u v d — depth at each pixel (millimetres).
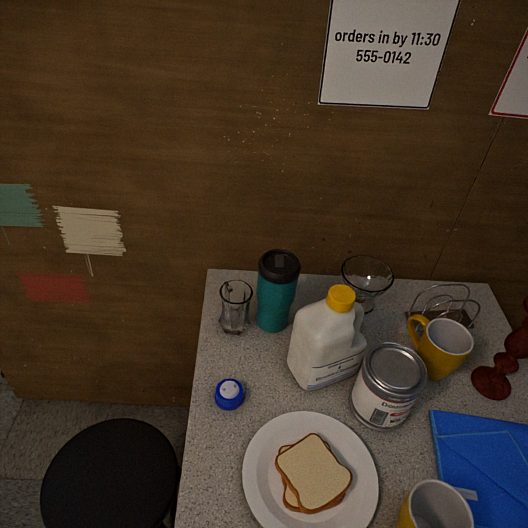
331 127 869
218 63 792
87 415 1562
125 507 947
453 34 755
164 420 1569
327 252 1086
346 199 982
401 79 805
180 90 825
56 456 1012
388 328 982
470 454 765
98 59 790
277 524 664
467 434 793
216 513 683
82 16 744
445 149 898
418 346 887
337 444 770
